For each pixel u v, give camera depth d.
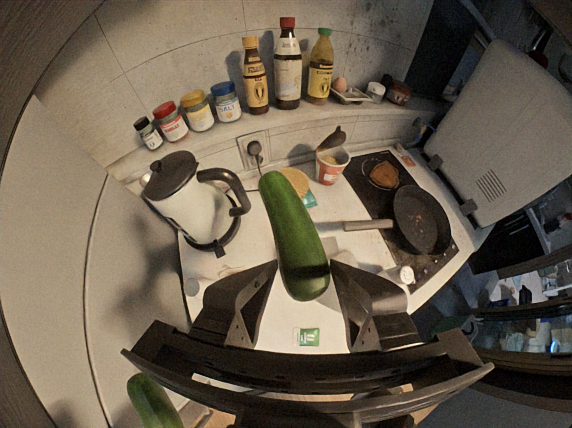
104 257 0.195
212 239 0.364
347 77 0.384
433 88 0.454
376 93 0.380
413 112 0.432
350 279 0.086
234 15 0.176
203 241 0.357
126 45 0.133
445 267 0.351
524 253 0.505
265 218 0.436
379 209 0.435
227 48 0.239
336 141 0.377
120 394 0.100
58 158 0.113
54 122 0.092
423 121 0.505
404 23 0.208
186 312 0.395
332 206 0.448
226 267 0.381
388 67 0.358
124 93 0.213
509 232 0.647
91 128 0.223
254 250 0.399
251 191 0.471
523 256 0.514
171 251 0.444
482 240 0.395
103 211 0.215
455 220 0.417
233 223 0.407
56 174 0.112
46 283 0.076
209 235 0.347
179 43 0.188
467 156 0.365
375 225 0.353
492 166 0.281
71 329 0.088
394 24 0.217
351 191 0.470
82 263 0.145
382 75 0.387
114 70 0.159
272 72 0.327
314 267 0.119
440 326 0.857
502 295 0.877
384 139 0.543
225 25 0.191
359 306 0.093
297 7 0.185
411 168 0.521
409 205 0.435
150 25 0.127
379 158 0.531
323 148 0.383
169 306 0.335
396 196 0.427
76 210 0.151
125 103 0.233
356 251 0.390
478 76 0.190
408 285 0.338
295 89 0.318
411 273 0.266
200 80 0.282
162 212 0.251
